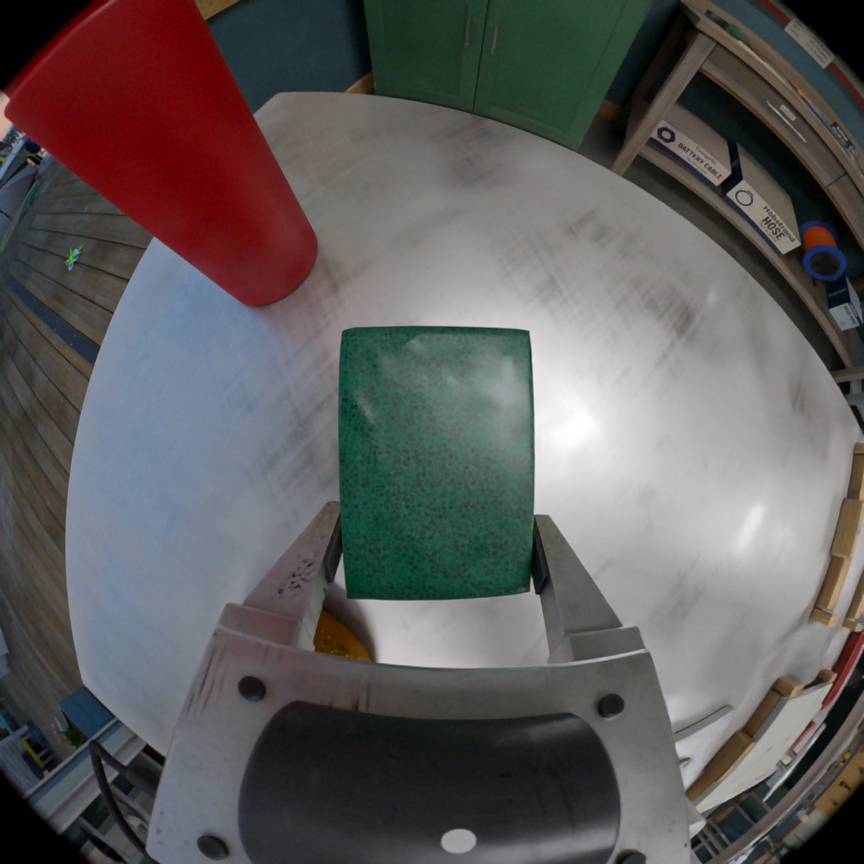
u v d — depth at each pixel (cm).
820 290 70.6
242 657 5.6
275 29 34.7
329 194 15.6
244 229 9.5
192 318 15.1
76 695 65.2
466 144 15.9
